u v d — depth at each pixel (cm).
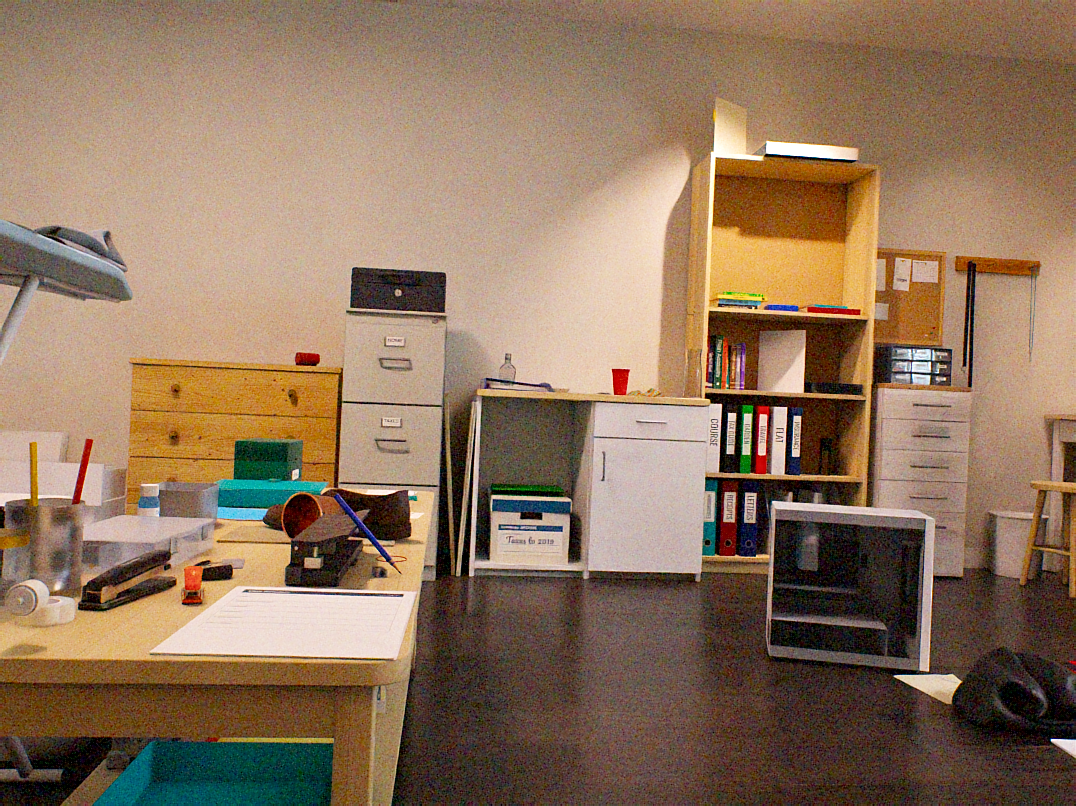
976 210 418.0
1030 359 421.0
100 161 376.6
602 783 159.9
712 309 375.1
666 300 402.5
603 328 399.5
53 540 99.4
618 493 348.8
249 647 80.5
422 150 390.8
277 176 384.3
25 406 373.7
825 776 167.5
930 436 379.6
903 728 195.7
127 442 378.0
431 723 185.9
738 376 386.1
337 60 386.9
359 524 117.6
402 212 390.0
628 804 151.9
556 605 300.8
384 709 157.2
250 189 383.1
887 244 413.4
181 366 338.0
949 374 398.5
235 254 382.5
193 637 83.0
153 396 337.0
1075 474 423.5
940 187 416.1
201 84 380.9
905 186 414.3
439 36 391.5
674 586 342.5
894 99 413.6
